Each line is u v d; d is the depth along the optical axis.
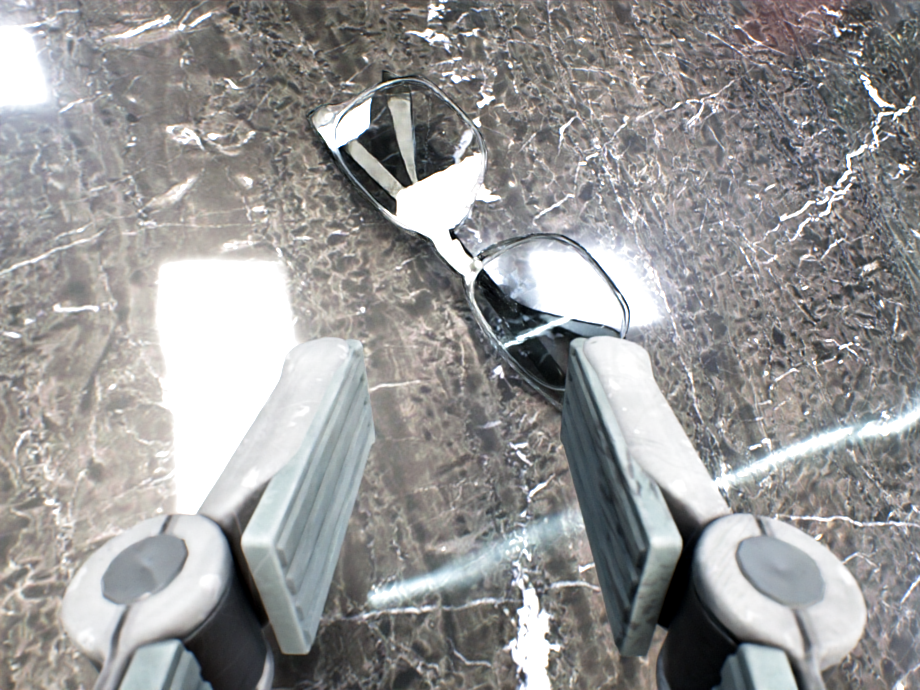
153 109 0.163
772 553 0.051
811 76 0.294
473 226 0.189
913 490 0.223
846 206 0.268
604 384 0.078
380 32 0.202
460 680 0.144
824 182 0.268
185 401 0.142
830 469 0.211
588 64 0.235
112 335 0.141
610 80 0.237
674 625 0.058
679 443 0.067
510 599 0.155
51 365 0.134
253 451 0.066
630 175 0.223
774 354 0.220
